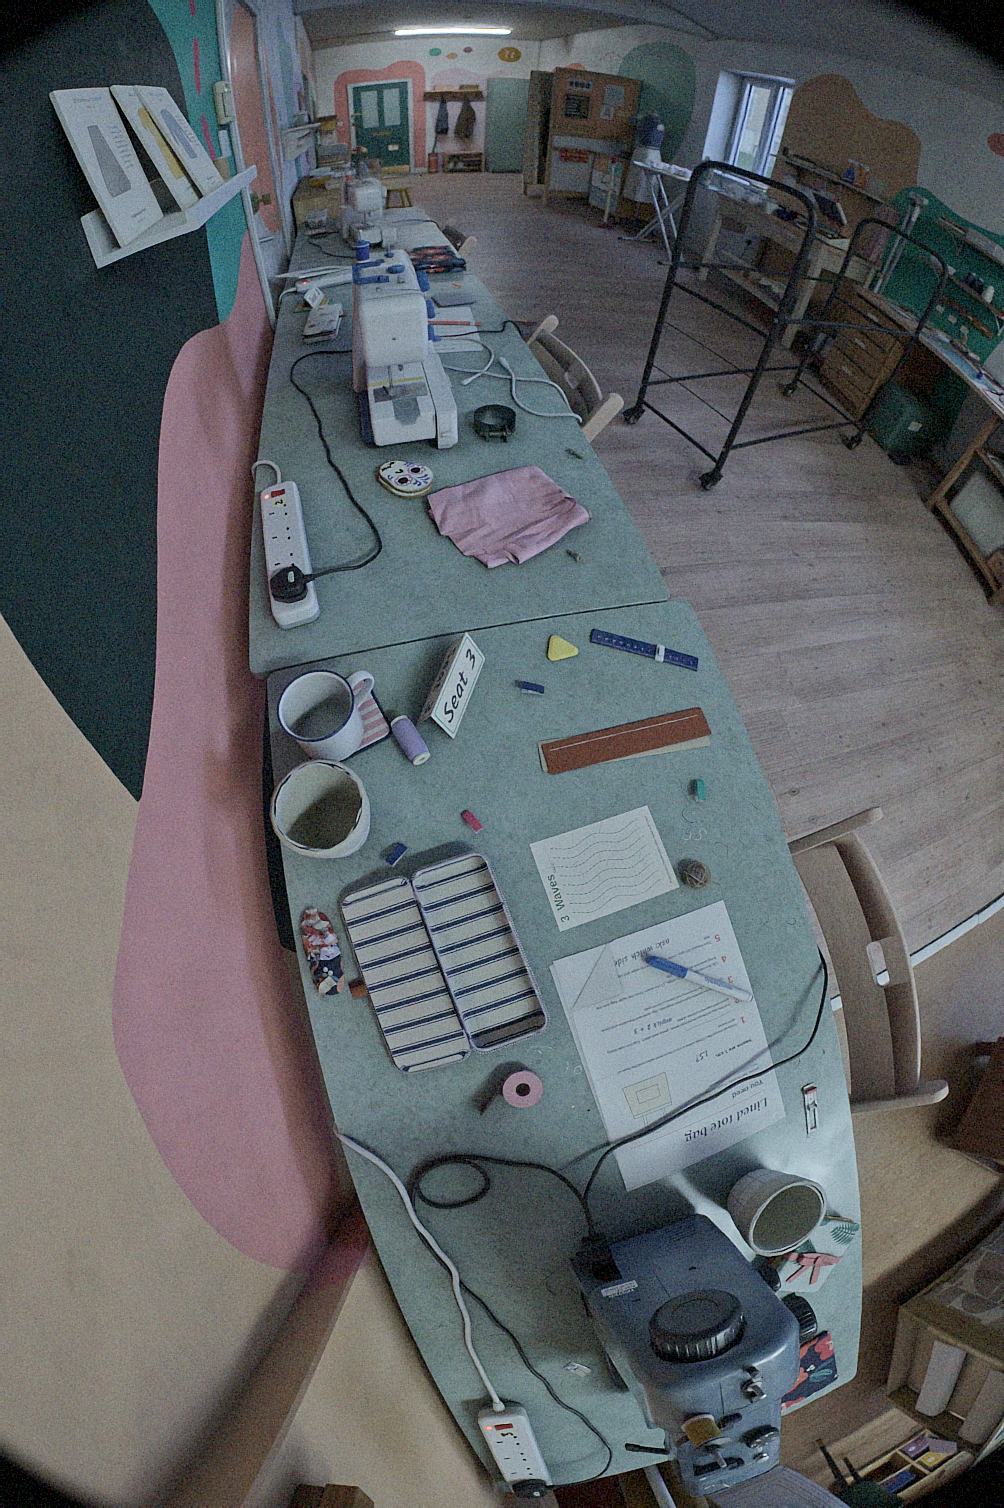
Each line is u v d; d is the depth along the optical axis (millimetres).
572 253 3013
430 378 807
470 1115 496
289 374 963
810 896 686
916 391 1947
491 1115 497
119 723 393
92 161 159
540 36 2259
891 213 1286
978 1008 1162
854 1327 327
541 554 761
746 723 1497
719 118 1924
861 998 610
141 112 169
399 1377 299
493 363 974
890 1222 906
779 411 2173
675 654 702
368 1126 486
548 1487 191
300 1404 152
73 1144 189
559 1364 354
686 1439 132
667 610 733
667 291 1383
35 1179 145
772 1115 489
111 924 320
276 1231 355
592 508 803
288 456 844
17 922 221
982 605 1782
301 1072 598
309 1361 210
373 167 2518
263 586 731
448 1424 298
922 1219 887
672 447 1959
